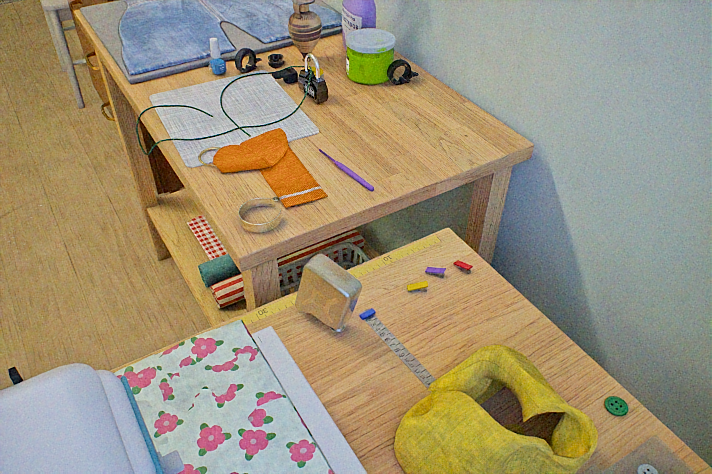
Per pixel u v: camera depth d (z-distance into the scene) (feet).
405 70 3.937
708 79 2.520
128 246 6.624
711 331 2.932
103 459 1.109
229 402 1.990
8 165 7.730
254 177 3.181
